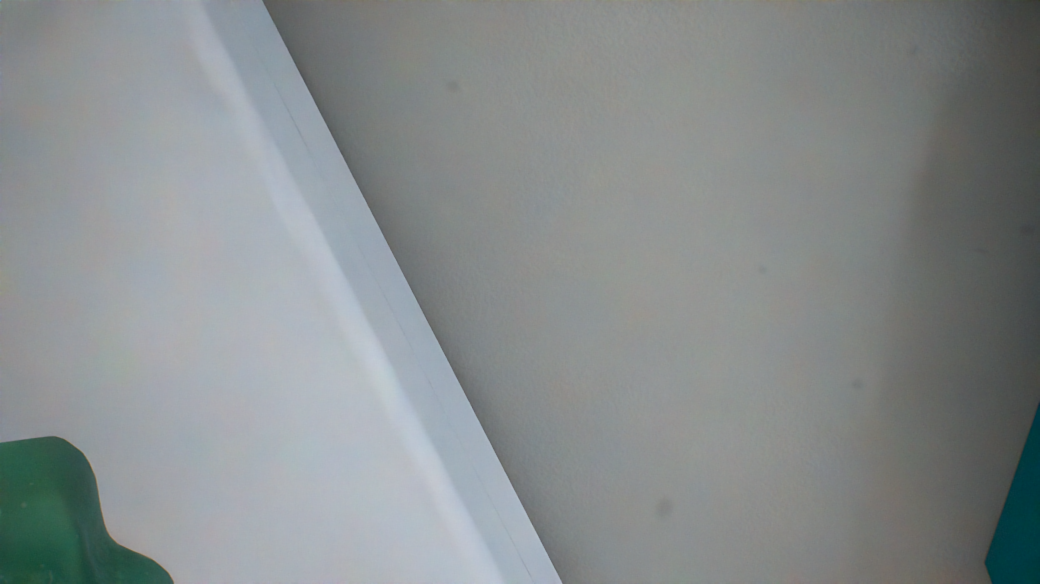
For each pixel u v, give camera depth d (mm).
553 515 282
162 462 262
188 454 261
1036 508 248
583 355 271
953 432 271
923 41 250
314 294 251
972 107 253
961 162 256
